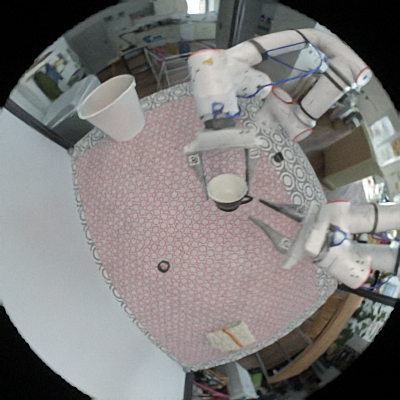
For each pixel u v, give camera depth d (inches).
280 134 22.69
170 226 20.63
